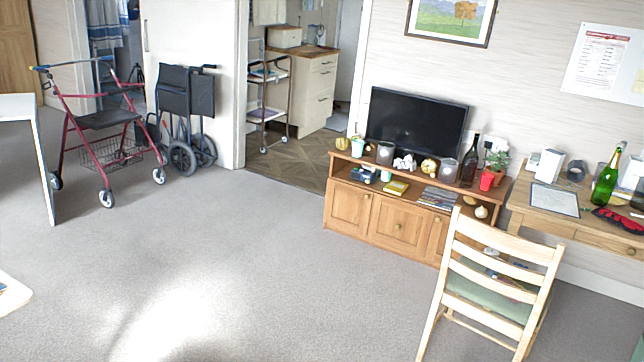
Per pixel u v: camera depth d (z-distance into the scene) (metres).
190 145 3.647
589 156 2.573
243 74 3.651
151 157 4.032
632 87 2.352
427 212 2.730
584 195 2.302
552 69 2.517
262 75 4.265
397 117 2.839
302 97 4.594
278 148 4.504
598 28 2.339
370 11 2.900
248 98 4.667
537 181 2.413
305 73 4.482
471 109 2.812
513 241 1.634
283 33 4.484
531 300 1.715
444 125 2.710
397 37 2.886
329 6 5.552
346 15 5.835
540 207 2.119
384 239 2.949
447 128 2.707
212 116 3.511
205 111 3.520
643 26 2.248
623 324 2.535
